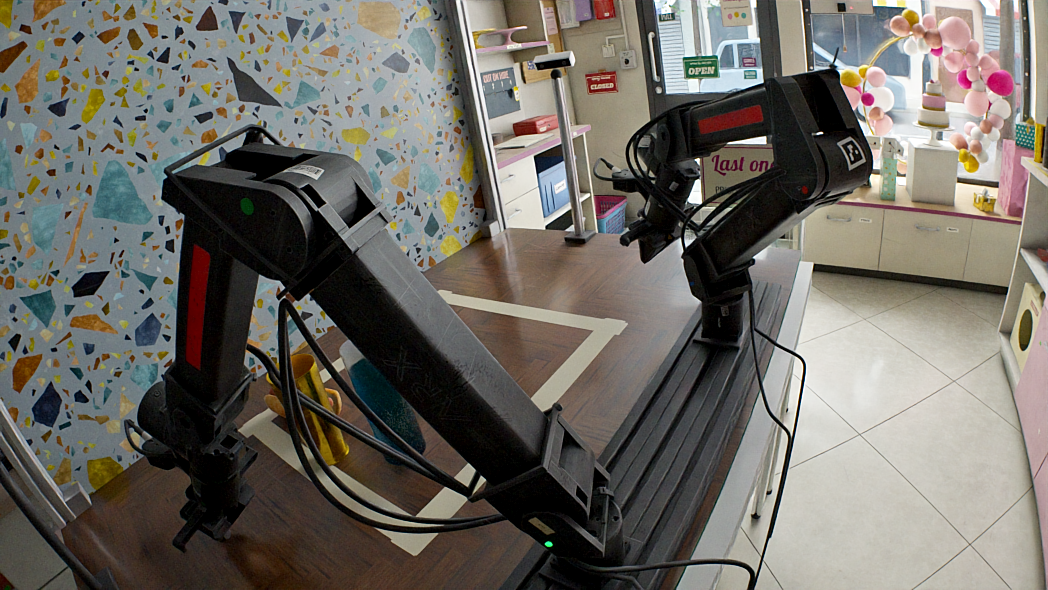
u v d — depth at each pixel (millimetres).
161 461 447
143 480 628
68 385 572
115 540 507
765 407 580
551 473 319
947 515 1105
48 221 526
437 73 1171
